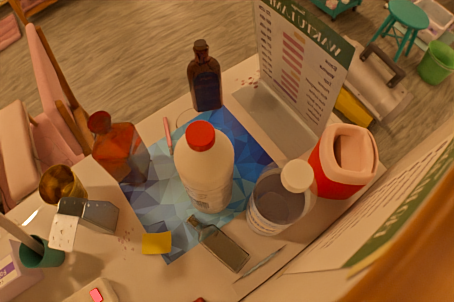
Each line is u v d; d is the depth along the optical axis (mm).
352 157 459
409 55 1702
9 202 866
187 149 347
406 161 403
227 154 362
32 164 767
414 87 1577
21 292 461
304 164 306
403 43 1477
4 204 864
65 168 502
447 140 239
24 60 1829
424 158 276
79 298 432
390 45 1743
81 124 1037
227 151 363
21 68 1793
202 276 481
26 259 431
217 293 467
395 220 175
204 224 520
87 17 1986
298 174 302
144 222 525
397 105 1159
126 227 524
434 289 72
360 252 178
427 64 1503
